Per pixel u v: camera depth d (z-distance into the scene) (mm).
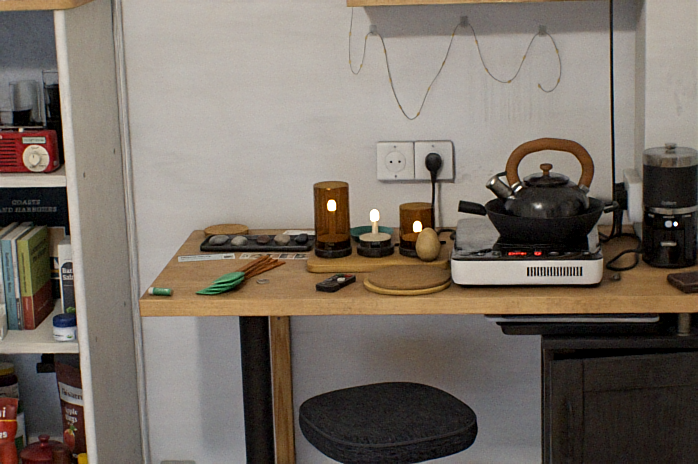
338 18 3518
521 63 3488
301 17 3525
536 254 3063
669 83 3248
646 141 3280
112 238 3525
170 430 3779
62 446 3424
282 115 3580
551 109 3523
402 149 3544
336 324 3682
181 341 3725
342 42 3530
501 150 3554
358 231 3528
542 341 3100
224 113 3590
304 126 3581
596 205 3262
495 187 3205
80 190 3259
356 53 3532
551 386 3033
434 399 3180
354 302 3040
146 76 3587
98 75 3419
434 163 3519
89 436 3352
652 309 2991
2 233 3401
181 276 3246
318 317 3682
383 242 3277
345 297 3049
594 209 3265
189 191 3640
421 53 3520
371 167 3589
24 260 3380
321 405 3170
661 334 3101
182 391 3754
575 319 3110
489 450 3720
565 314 3116
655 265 3177
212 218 3650
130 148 3629
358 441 2989
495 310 3019
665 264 3165
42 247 3479
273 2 3523
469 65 3516
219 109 3589
